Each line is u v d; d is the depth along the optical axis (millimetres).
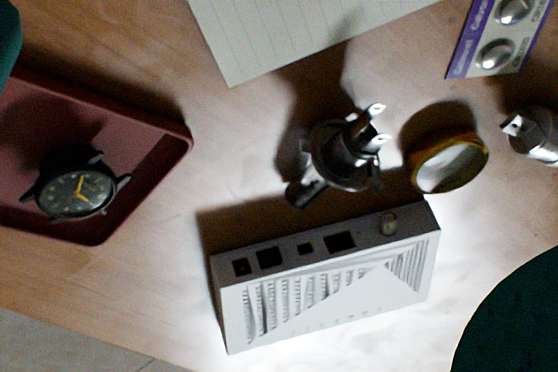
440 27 491
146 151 492
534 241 679
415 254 600
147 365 2372
